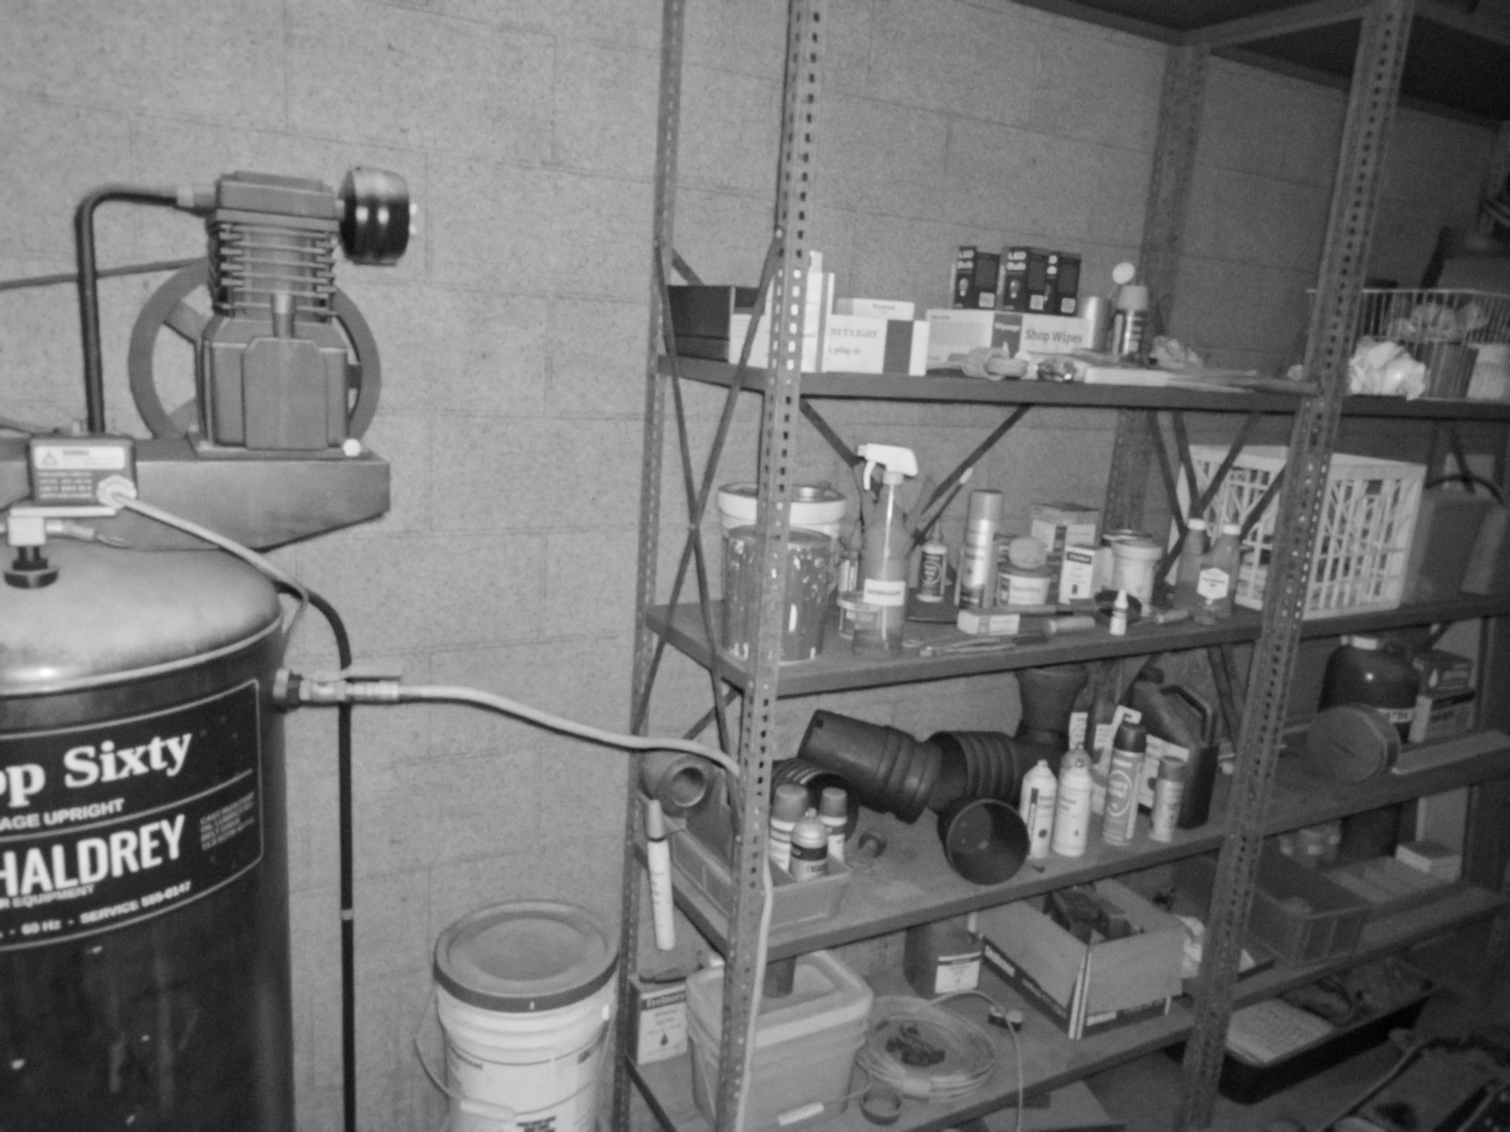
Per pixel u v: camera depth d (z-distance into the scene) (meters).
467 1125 1.774
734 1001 1.795
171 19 1.537
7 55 1.459
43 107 1.490
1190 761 2.324
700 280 1.985
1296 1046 2.792
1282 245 2.739
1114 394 1.913
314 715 1.844
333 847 1.910
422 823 1.980
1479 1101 2.538
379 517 1.824
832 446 2.201
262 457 1.291
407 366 1.793
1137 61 2.387
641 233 1.934
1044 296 2.068
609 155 1.876
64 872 1.100
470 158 1.770
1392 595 2.509
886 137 2.129
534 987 1.718
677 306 1.890
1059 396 1.852
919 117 2.154
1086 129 2.360
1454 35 2.281
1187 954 2.648
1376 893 3.005
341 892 1.899
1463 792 3.486
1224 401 2.053
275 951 1.360
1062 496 2.565
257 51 1.595
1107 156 2.405
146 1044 1.190
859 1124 2.077
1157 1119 2.595
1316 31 2.318
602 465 1.994
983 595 2.107
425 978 2.051
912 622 2.078
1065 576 2.312
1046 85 2.284
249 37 1.586
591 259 1.901
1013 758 2.295
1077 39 2.297
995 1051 2.250
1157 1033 2.419
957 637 1.994
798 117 1.503
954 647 1.903
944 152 2.200
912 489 2.348
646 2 1.849
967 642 1.925
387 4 1.663
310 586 1.796
